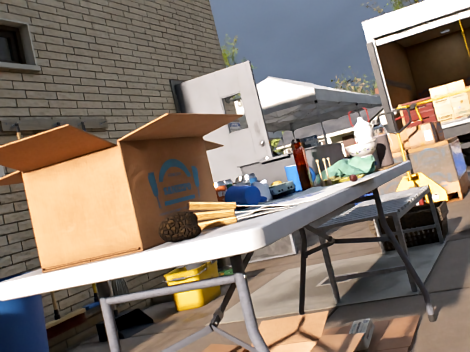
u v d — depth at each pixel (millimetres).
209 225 1421
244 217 1441
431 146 6800
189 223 1283
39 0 4577
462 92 10773
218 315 1597
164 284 5083
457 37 14491
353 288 3608
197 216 1402
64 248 1342
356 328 2486
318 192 1862
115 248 1292
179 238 1269
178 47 6386
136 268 1237
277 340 2008
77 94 4696
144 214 1306
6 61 4260
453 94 10833
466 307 2679
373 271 3253
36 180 1370
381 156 2629
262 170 2492
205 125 1525
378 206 2681
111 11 5418
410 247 4506
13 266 3722
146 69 5700
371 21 11005
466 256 3727
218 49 7290
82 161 1323
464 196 6956
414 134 6922
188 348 3182
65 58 4677
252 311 1346
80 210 1325
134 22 5721
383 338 2481
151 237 1308
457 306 2728
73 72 4721
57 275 1321
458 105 10806
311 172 2319
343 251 5140
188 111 6020
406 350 2275
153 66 5835
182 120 1355
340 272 4213
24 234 3865
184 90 6035
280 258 5667
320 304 3411
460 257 3742
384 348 2355
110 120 4990
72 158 1334
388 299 3169
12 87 4097
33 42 4398
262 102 11444
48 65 4480
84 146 1277
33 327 3142
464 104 10765
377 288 3453
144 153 1369
